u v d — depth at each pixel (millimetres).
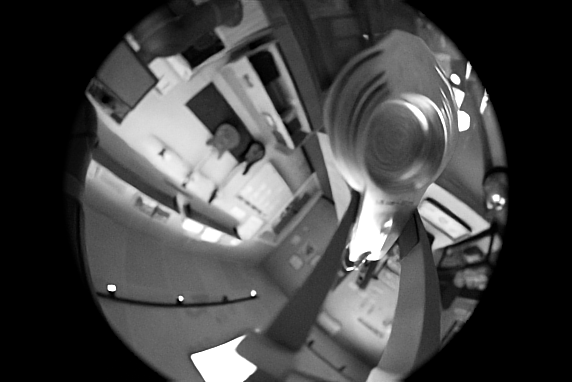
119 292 507
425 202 275
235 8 229
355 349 1801
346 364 1360
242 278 2636
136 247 1100
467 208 162
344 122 56
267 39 1026
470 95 221
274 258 3916
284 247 3981
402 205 68
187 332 782
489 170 78
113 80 147
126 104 247
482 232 552
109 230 825
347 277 2850
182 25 177
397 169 74
